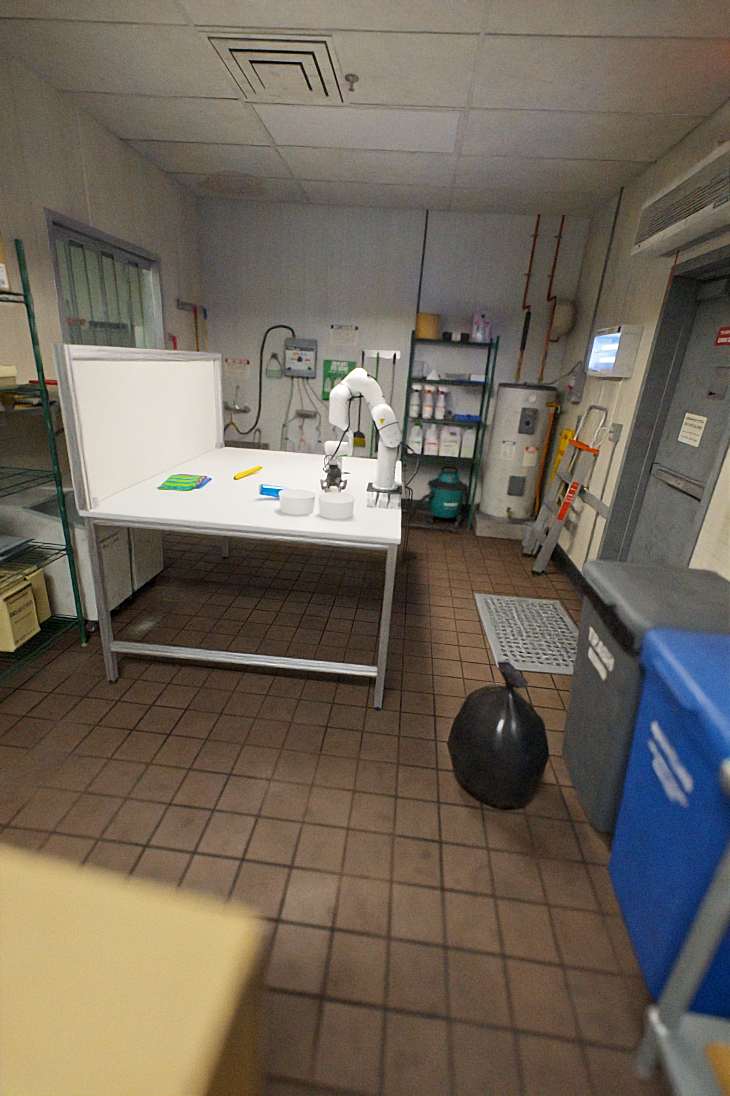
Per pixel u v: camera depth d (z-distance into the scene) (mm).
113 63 2422
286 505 2105
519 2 1825
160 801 1715
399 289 4538
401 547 4228
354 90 2391
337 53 2201
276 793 1778
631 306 3201
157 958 427
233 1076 456
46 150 2693
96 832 1593
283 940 1338
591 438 3661
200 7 1978
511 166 3269
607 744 1581
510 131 2796
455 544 4393
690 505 2580
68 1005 393
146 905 466
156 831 1609
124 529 2721
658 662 1193
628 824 1414
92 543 2037
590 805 1710
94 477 2054
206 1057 374
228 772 1851
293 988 1240
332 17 1975
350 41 2113
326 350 4785
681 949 1147
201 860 1529
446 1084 1097
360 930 1374
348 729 2112
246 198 4366
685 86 2269
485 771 1715
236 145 3247
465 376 4744
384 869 1541
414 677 2489
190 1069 363
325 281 4576
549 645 2873
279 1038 1150
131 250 3522
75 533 2420
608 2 1797
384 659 2130
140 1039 377
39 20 2136
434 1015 1211
